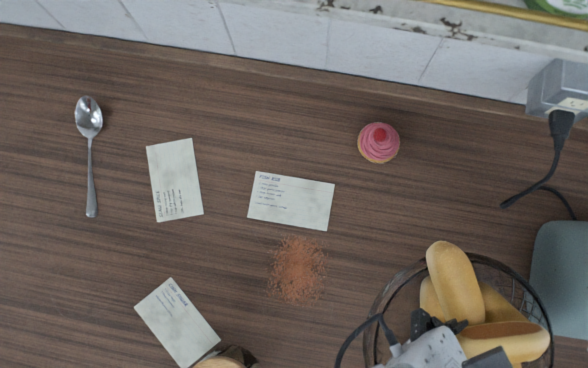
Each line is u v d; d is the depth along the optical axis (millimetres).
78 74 929
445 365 555
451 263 658
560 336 846
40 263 886
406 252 872
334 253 875
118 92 923
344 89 852
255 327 862
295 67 847
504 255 867
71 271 883
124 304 873
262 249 879
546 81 669
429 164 890
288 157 899
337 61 806
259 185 892
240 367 720
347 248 875
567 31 407
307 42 756
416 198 883
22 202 901
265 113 910
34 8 797
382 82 839
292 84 874
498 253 867
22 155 912
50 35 867
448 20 411
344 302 864
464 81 790
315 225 881
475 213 877
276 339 859
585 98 633
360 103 908
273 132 905
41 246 890
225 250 881
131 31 829
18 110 924
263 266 875
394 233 877
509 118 840
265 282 872
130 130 913
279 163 898
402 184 887
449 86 822
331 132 902
